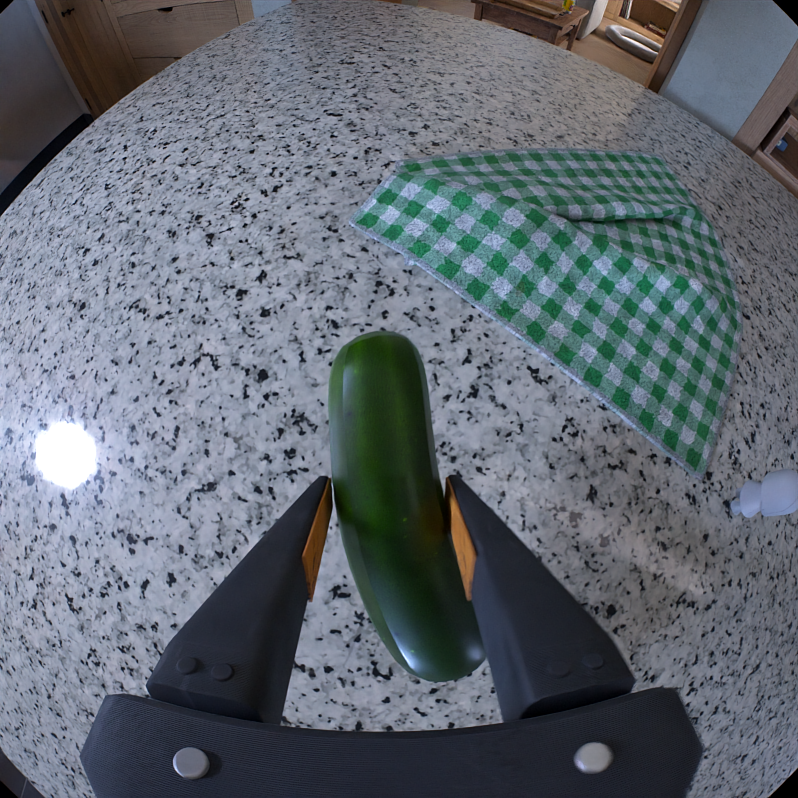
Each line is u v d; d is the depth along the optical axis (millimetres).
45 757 146
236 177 327
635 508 237
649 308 283
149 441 245
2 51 791
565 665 60
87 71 1211
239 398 257
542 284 281
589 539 231
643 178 344
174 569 219
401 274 290
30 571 206
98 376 260
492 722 191
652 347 273
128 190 327
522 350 272
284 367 264
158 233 305
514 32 480
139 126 372
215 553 224
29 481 229
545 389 263
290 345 270
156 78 423
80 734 164
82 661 188
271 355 267
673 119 416
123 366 263
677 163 370
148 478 237
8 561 206
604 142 367
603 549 229
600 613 215
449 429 253
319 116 360
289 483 240
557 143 357
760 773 138
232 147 344
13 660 176
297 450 247
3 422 244
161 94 400
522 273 279
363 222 301
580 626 70
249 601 81
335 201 314
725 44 322
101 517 226
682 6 442
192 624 71
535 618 75
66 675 182
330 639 210
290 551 103
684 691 189
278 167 330
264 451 246
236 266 291
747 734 163
